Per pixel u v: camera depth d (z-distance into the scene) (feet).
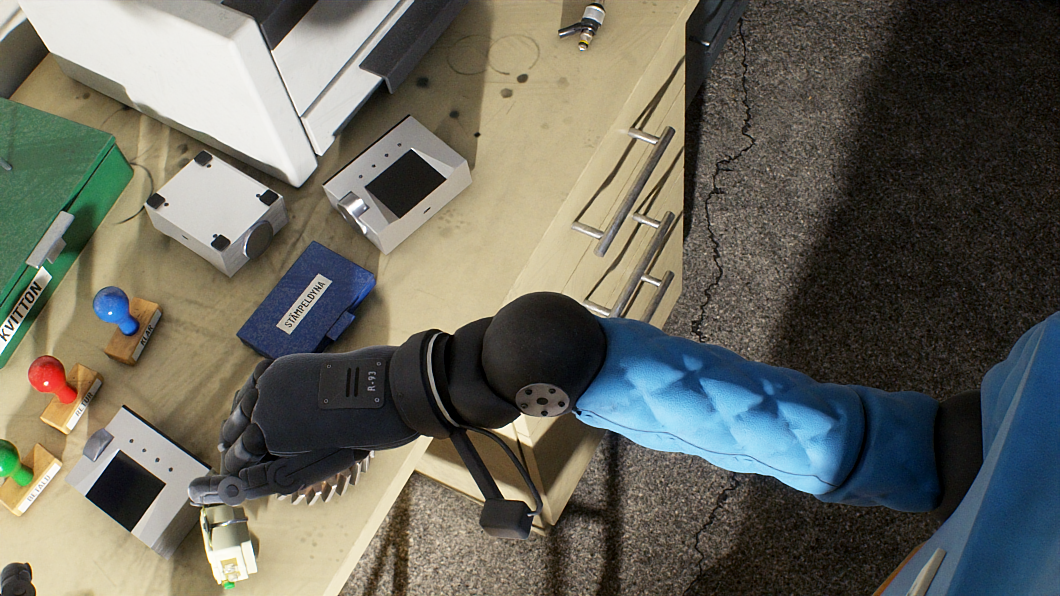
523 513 2.025
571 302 2.091
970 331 5.596
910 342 5.608
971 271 5.764
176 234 3.298
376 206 3.214
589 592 5.179
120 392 3.153
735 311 5.813
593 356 2.053
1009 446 1.242
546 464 4.544
